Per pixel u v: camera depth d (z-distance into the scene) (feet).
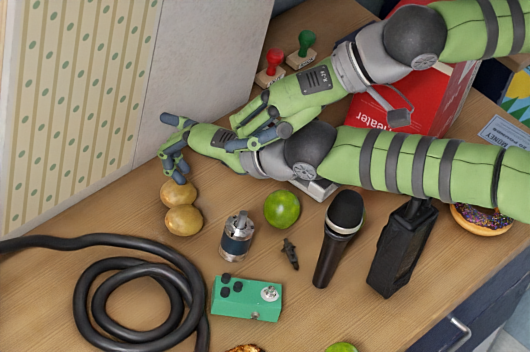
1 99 5.378
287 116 5.356
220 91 6.741
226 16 6.299
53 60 5.423
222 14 6.257
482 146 5.406
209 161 6.702
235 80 6.792
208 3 6.093
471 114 7.371
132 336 5.800
